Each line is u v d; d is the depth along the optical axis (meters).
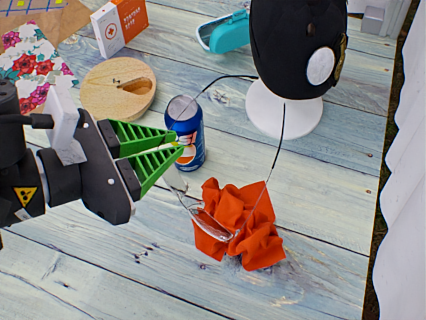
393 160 0.697
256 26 0.610
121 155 0.450
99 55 0.879
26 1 0.979
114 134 0.444
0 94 0.331
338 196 0.687
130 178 0.412
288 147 0.742
